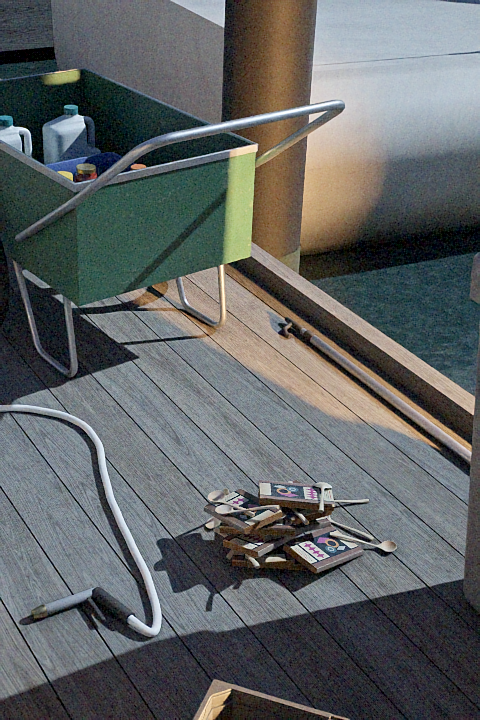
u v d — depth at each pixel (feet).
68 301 10.592
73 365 10.849
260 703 5.373
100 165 12.159
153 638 7.950
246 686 7.590
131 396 10.800
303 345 11.848
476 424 7.565
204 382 11.090
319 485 8.807
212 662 7.770
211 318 12.303
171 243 10.650
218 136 11.207
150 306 12.496
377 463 9.979
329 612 8.261
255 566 8.189
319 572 8.649
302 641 7.986
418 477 9.817
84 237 9.974
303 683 7.636
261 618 8.174
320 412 10.690
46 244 10.407
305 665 7.783
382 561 8.797
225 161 10.657
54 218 9.998
